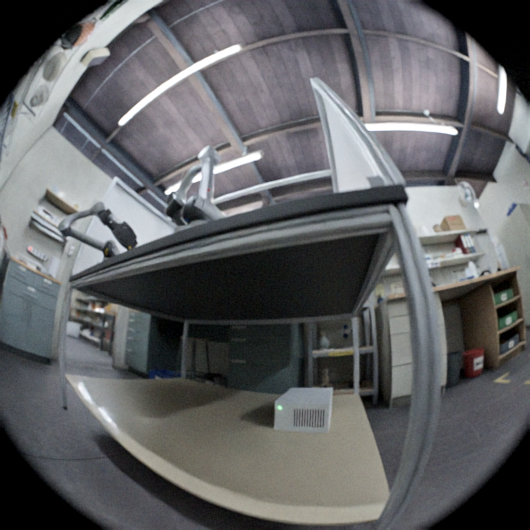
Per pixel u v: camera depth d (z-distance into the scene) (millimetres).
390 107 1473
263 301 825
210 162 598
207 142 2224
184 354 1516
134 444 288
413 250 211
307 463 319
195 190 3112
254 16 621
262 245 318
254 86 1496
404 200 229
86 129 1317
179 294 760
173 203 607
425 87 976
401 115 1427
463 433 262
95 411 367
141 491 186
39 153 778
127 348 1976
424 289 186
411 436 126
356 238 340
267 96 1624
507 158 906
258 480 249
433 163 2058
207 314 1244
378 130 1854
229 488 209
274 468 304
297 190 2971
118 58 687
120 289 752
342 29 610
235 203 3360
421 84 967
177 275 542
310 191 2889
